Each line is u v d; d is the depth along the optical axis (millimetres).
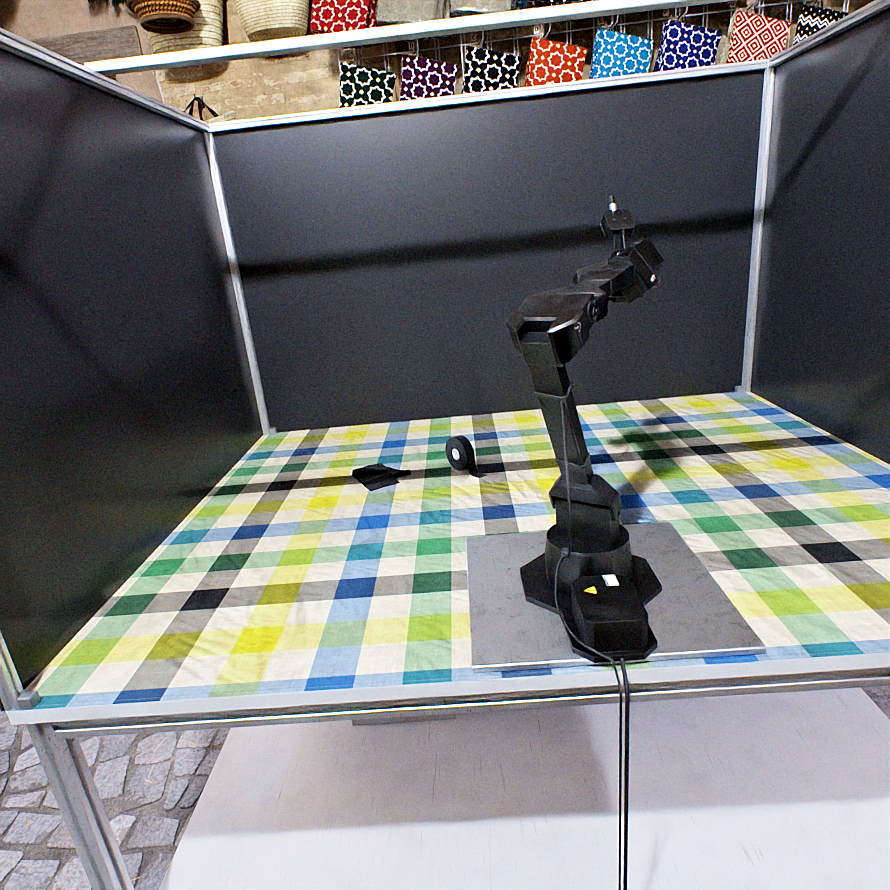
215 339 1688
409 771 1372
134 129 1338
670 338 1908
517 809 1256
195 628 994
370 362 1951
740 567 1006
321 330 1920
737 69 1644
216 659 911
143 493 1252
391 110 1693
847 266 1411
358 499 1431
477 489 1418
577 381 1959
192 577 1155
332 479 1571
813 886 1060
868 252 1336
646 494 1304
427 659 864
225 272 1803
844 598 902
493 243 1823
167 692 852
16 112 970
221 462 1659
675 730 1407
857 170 1349
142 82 2851
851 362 1425
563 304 765
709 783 1269
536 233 1812
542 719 1478
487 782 1324
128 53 2797
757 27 2288
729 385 1955
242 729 1544
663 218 1791
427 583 1054
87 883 1443
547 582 982
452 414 2004
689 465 1430
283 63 2652
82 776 929
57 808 1655
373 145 1741
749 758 1317
